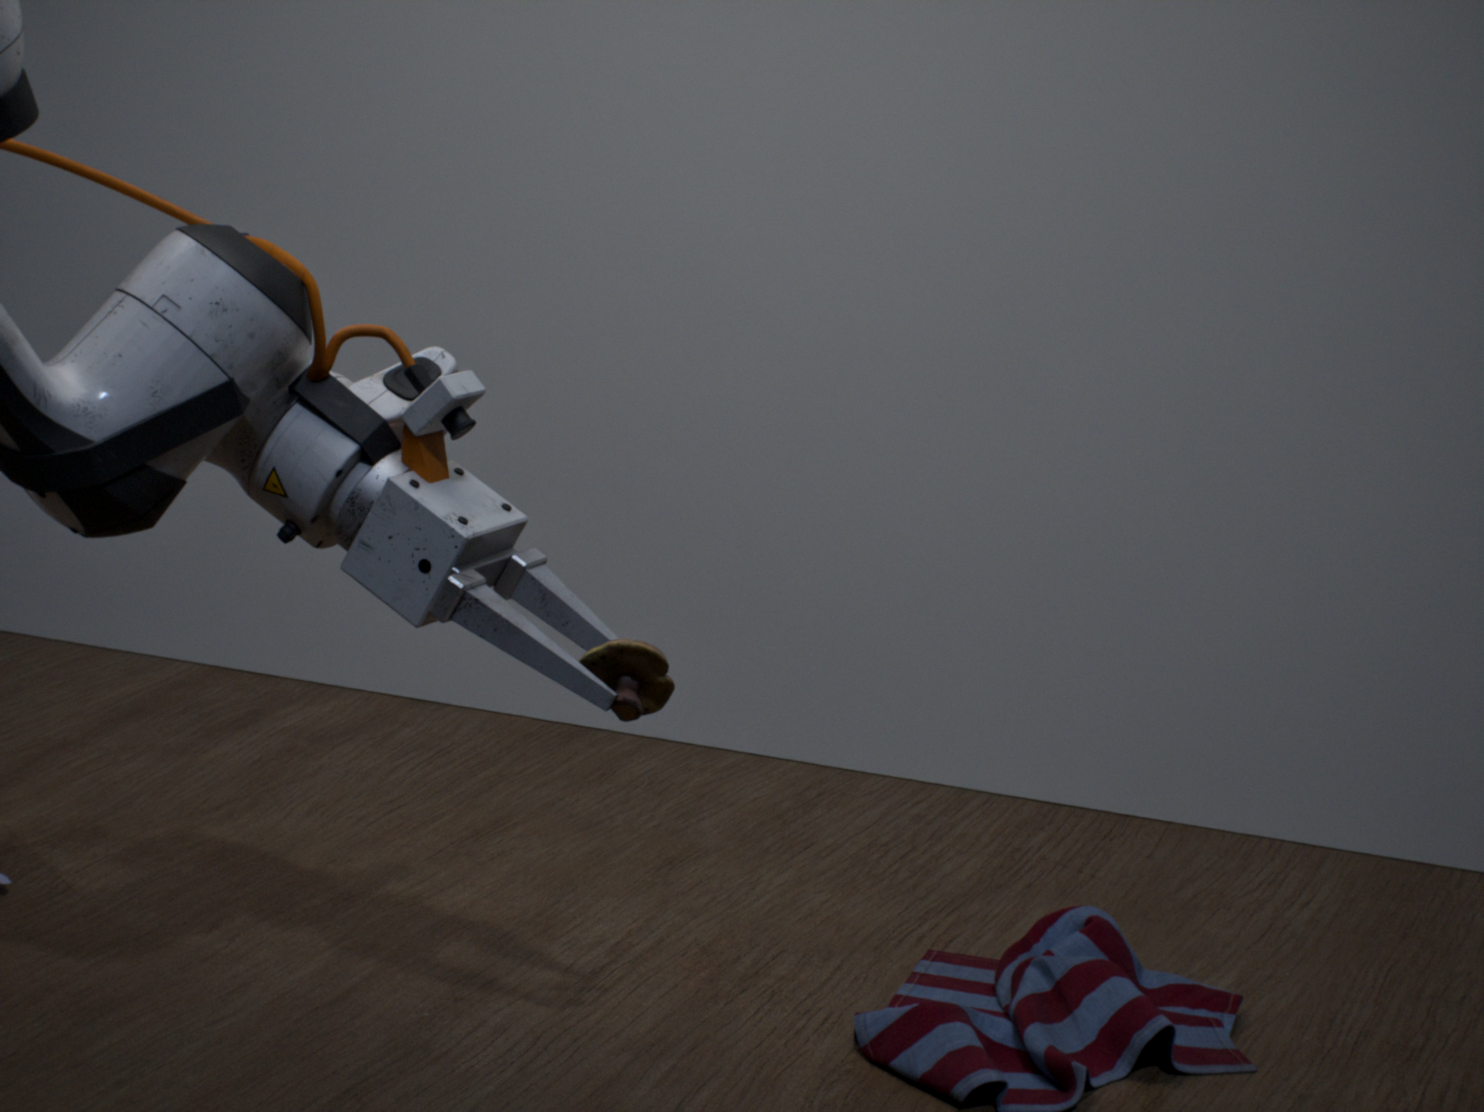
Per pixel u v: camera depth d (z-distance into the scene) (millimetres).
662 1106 1637
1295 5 2036
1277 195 2066
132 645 2551
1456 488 2053
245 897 1948
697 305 2267
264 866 2011
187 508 2500
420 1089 1647
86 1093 1623
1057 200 2133
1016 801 2225
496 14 2291
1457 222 2018
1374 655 2100
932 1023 1683
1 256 2531
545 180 2301
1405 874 2088
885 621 2252
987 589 2213
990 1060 1653
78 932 1871
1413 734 2099
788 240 2226
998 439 2187
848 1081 1682
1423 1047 1765
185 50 2415
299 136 2386
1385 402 2062
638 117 2258
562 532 2354
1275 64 2049
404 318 2377
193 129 2426
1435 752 2095
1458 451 2048
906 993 1817
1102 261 2128
